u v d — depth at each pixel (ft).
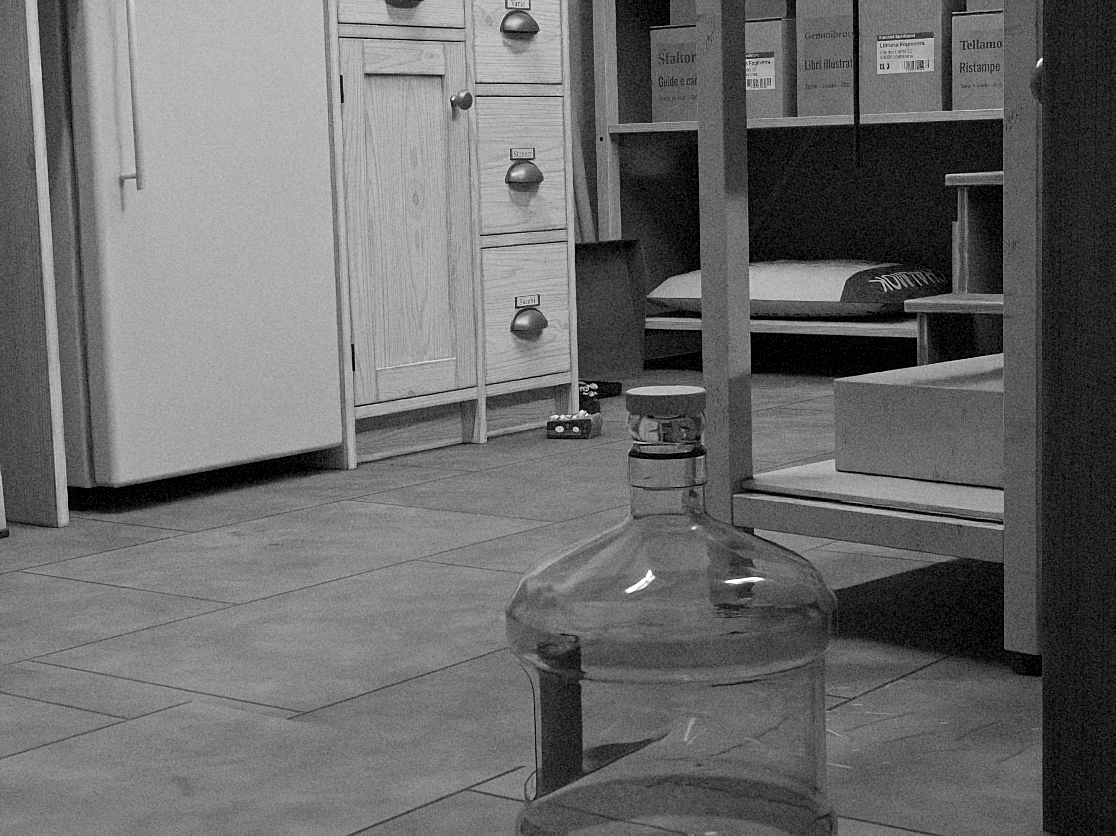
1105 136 4.759
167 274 10.118
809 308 14.923
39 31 9.874
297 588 8.162
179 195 10.152
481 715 6.241
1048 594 4.979
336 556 8.792
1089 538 4.899
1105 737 4.935
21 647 7.307
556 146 12.479
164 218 10.084
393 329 11.465
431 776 5.646
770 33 15.069
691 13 15.583
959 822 5.144
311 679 6.733
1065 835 5.029
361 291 11.208
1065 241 4.847
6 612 7.888
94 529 9.618
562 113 12.508
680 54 15.606
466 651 7.047
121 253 9.886
